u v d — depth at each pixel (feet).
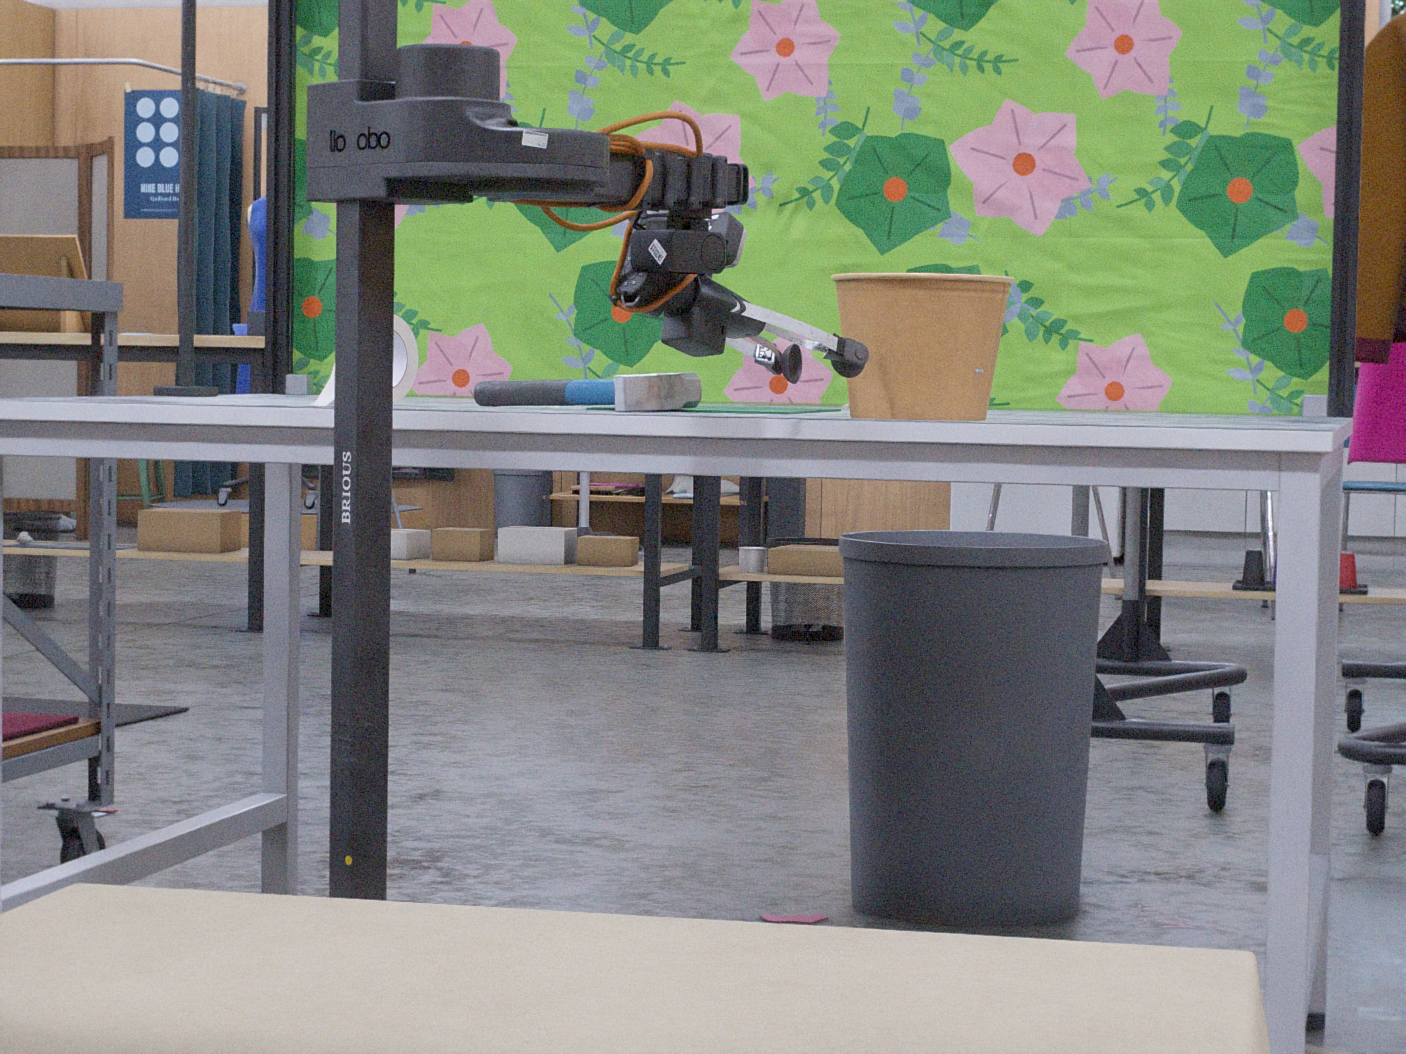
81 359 27.594
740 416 9.212
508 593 32.411
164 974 5.327
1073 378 11.763
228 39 44.038
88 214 40.120
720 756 19.227
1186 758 19.563
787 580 26.181
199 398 10.921
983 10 11.778
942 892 13.509
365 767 7.765
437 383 12.431
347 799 7.763
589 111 12.205
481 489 43.441
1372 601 24.964
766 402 12.081
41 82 44.317
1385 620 30.982
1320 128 11.475
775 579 26.207
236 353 27.216
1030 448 8.921
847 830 16.251
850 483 42.099
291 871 12.601
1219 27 11.551
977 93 11.801
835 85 11.942
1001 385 11.836
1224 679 20.141
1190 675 19.855
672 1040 4.880
